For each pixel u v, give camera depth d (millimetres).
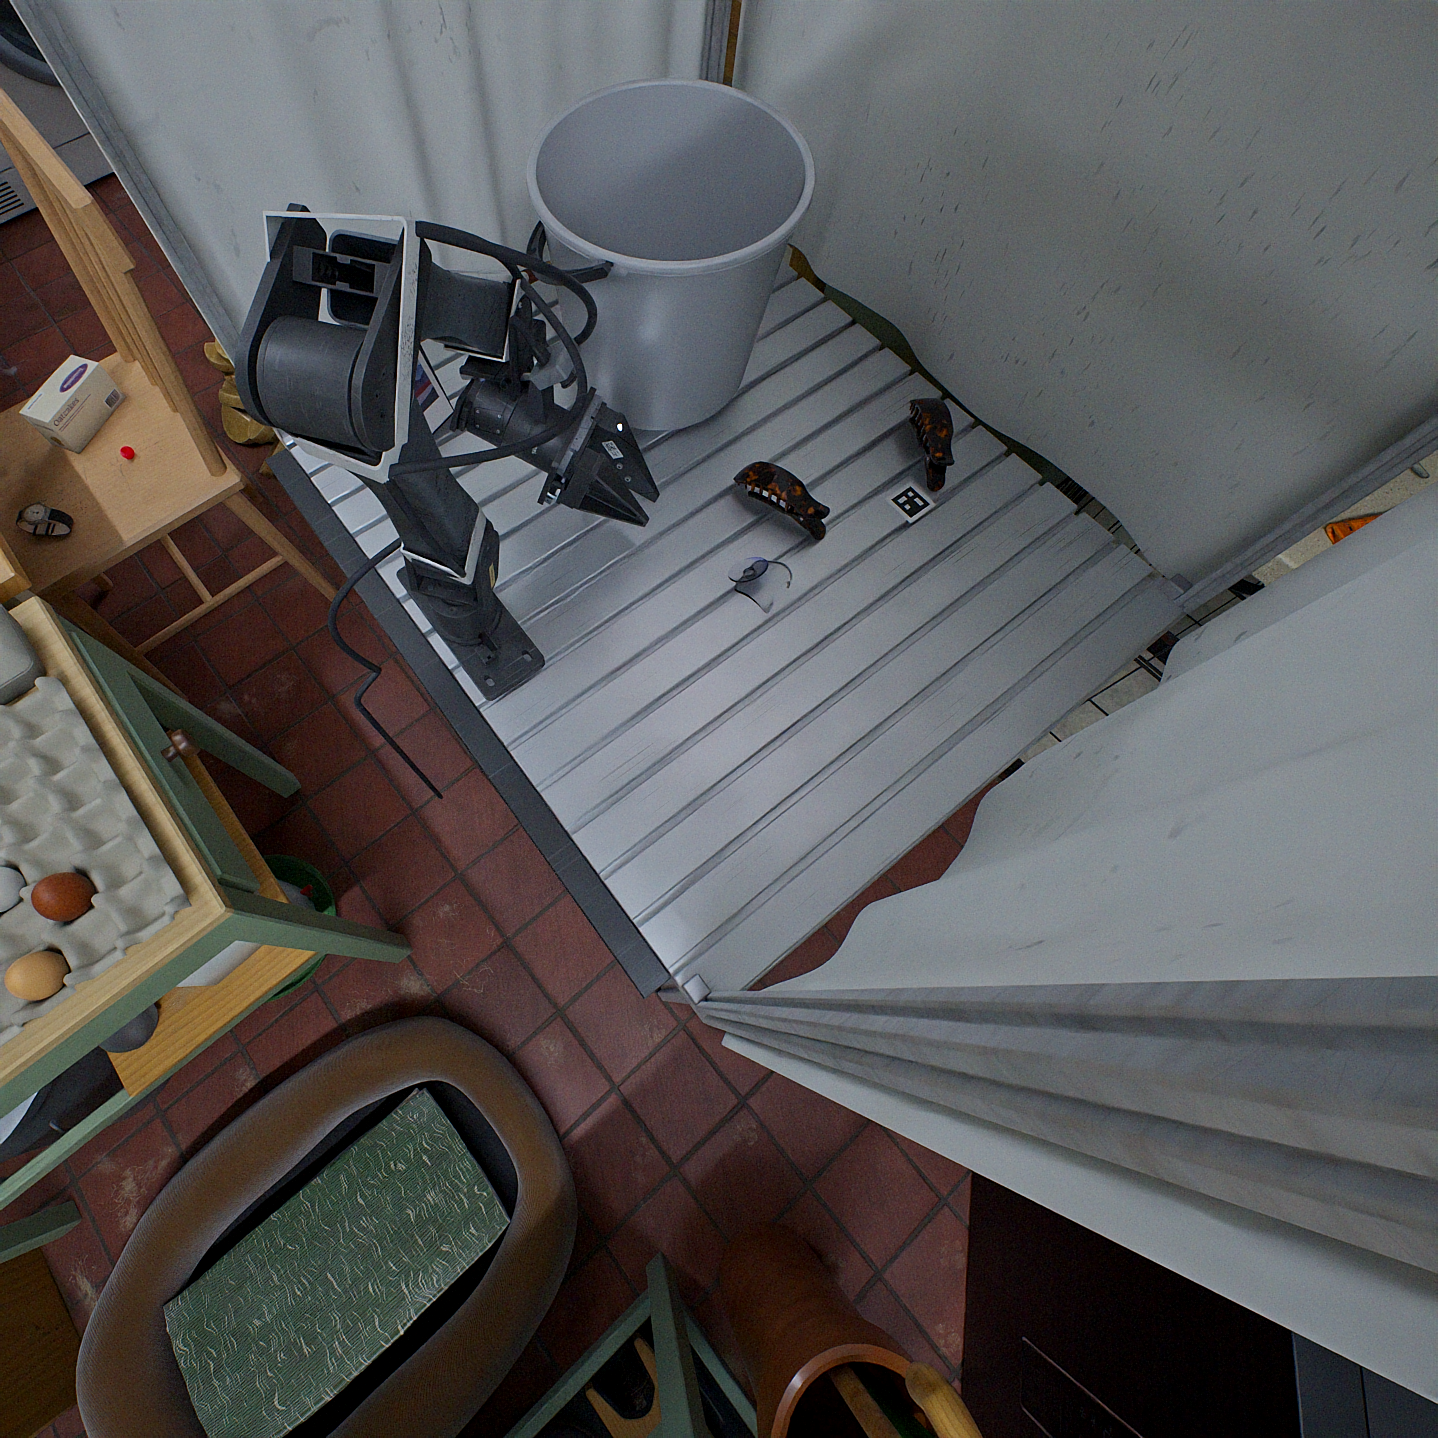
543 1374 1135
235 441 1826
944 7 688
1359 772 218
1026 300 768
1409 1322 88
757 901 696
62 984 655
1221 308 646
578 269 681
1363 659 331
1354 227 551
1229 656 474
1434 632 301
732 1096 1276
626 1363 1133
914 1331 1151
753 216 821
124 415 1279
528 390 694
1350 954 140
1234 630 679
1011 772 1458
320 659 1598
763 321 961
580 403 535
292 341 407
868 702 758
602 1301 1168
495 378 666
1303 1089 73
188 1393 1068
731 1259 1141
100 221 841
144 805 741
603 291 711
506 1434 1108
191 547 1709
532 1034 1316
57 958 655
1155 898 270
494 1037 1313
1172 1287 778
